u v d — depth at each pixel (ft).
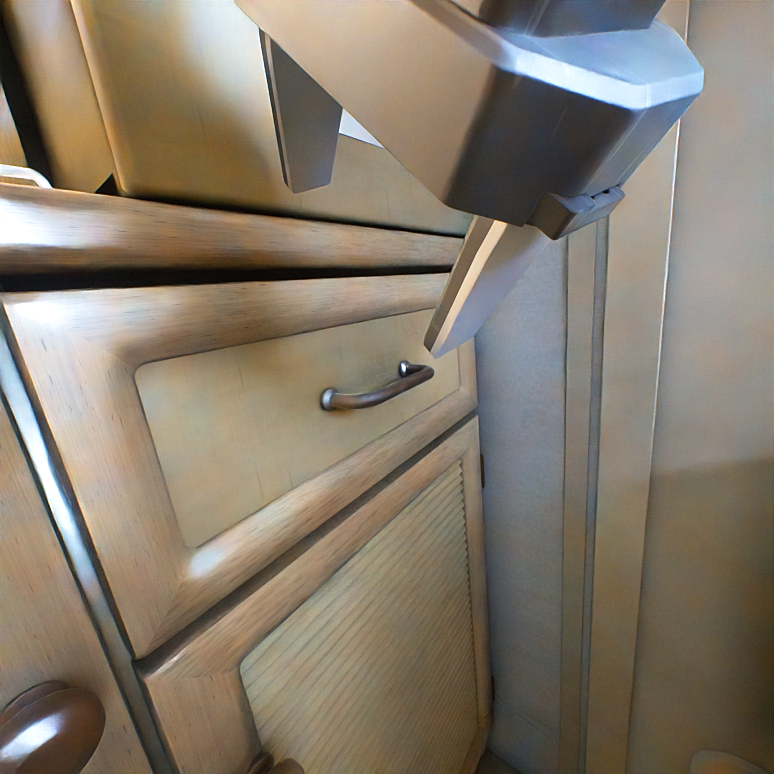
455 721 1.453
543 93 0.167
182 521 0.546
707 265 0.898
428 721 1.264
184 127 0.479
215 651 0.574
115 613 0.473
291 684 0.748
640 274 0.961
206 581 0.554
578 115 0.172
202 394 0.557
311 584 0.732
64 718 0.362
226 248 0.536
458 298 0.316
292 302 0.647
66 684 0.422
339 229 0.722
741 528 0.996
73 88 0.473
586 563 1.288
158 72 0.452
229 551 0.587
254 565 0.622
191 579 0.539
